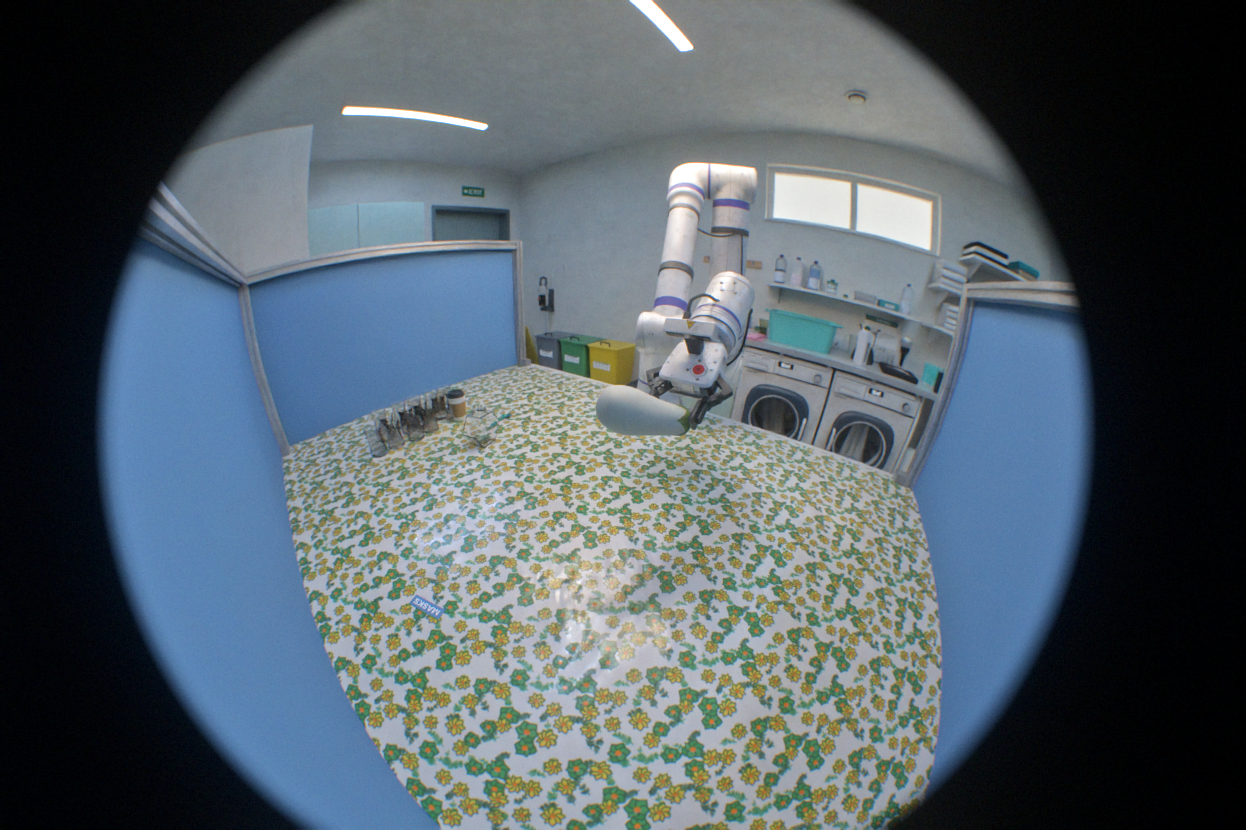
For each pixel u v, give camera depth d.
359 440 0.949
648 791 0.216
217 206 0.406
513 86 1.219
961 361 0.504
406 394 1.266
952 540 0.396
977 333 0.419
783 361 1.764
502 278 1.469
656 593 0.509
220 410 0.304
